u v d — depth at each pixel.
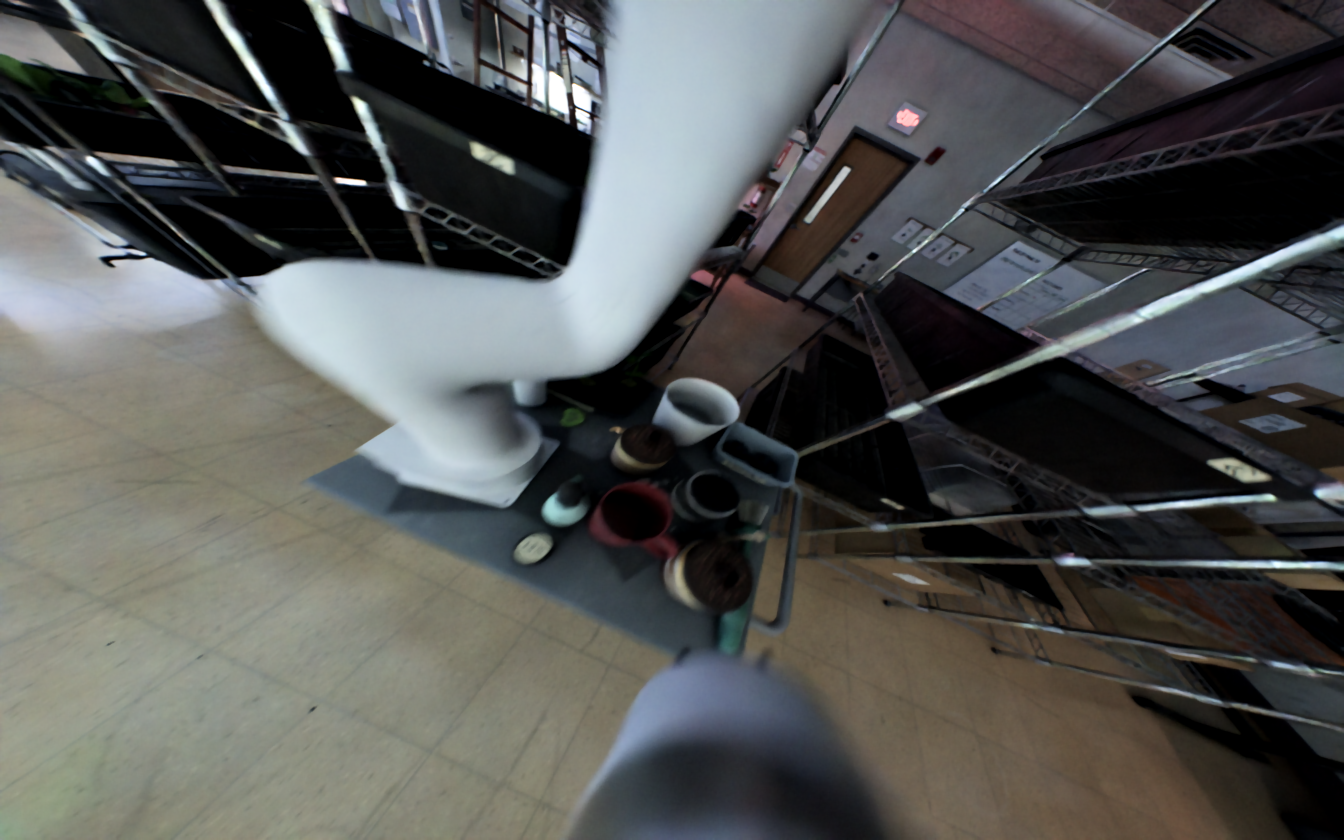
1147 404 0.462
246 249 1.042
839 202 3.767
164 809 0.465
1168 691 0.888
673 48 0.058
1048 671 1.273
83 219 1.172
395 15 3.812
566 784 0.617
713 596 0.248
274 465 0.826
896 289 0.961
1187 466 0.329
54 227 1.103
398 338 0.114
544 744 0.645
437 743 0.597
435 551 0.817
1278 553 0.838
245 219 0.676
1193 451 0.301
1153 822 0.982
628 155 0.081
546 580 0.271
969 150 2.999
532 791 0.596
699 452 0.463
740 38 0.053
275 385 0.981
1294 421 0.619
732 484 0.340
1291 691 1.501
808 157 3.483
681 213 0.086
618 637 0.825
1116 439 0.336
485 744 0.617
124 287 1.035
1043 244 0.867
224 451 0.809
